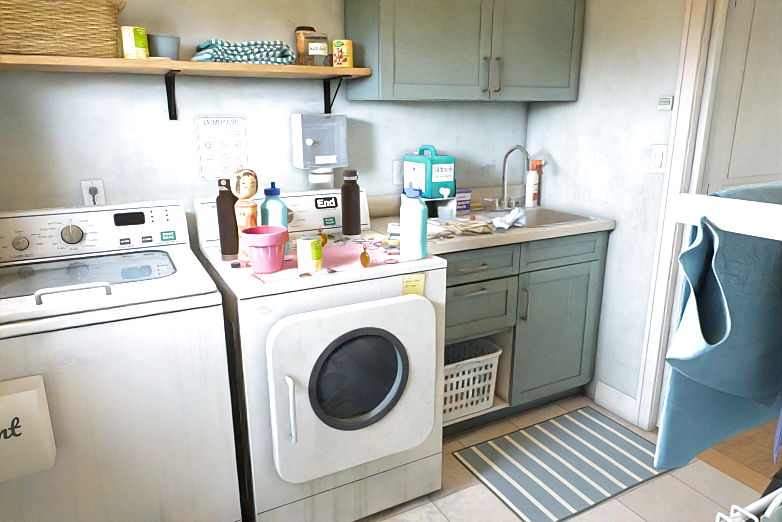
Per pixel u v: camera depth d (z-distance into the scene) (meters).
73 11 1.626
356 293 1.639
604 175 2.448
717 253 0.596
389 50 2.034
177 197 2.123
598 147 2.458
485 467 2.156
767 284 0.631
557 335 2.449
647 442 2.313
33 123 1.853
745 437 2.351
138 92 1.978
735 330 0.644
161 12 1.954
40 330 1.262
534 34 2.333
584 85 2.484
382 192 2.540
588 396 2.704
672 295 2.248
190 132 2.091
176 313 1.403
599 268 2.488
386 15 1.997
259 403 1.572
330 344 1.578
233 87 2.127
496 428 2.433
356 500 1.823
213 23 2.042
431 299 1.776
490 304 2.218
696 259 0.579
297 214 2.120
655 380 2.342
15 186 1.870
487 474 2.114
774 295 0.645
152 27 1.952
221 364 1.491
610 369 2.557
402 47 2.063
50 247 1.745
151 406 1.428
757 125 2.325
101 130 1.951
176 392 1.450
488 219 2.434
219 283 1.725
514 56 2.311
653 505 1.943
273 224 1.780
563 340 2.476
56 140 1.895
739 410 0.768
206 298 1.426
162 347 1.406
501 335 2.397
